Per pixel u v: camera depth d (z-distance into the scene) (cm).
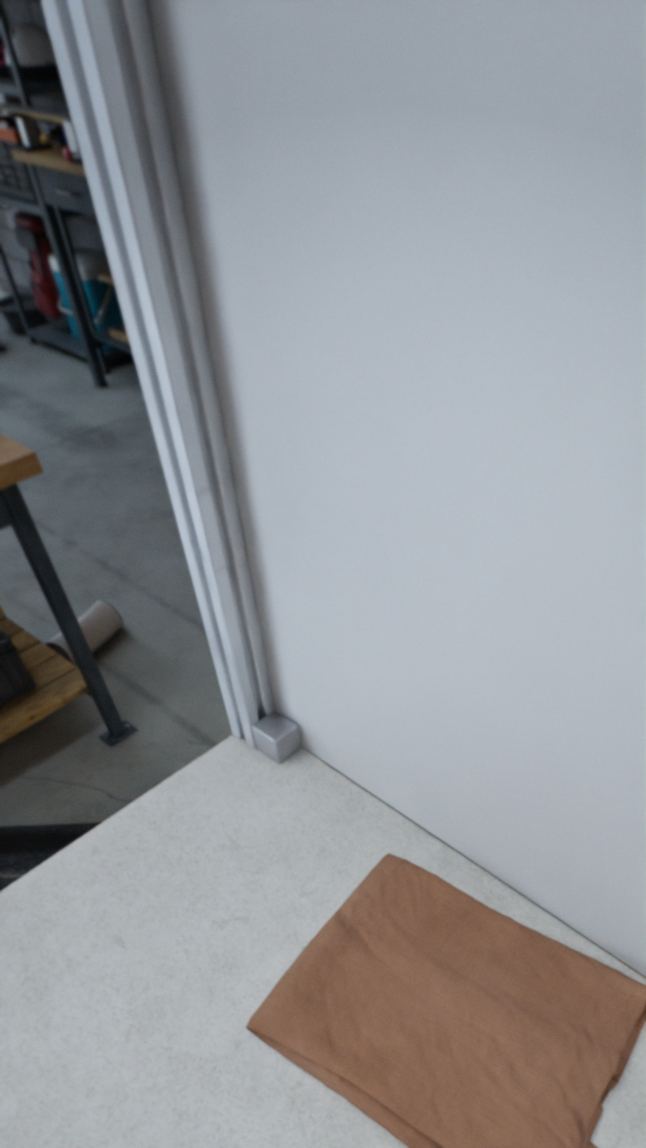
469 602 44.4
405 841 66.7
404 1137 49.3
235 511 54.6
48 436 318.7
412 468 40.7
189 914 61.8
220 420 49.1
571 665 42.0
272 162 34.5
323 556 51.5
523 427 34.4
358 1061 52.3
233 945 59.9
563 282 29.2
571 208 27.3
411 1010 55.1
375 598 50.5
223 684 69.0
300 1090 52.4
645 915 52.6
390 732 60.6
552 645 42.0
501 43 25.5
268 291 39.7
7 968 58.6
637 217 26.1
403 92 28.7
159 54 35.0
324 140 32.1
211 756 73.6
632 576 35.6
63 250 307.9
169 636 227.9
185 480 50.8
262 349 42.7
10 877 169.3
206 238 40.3
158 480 292.8
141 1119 51.1
